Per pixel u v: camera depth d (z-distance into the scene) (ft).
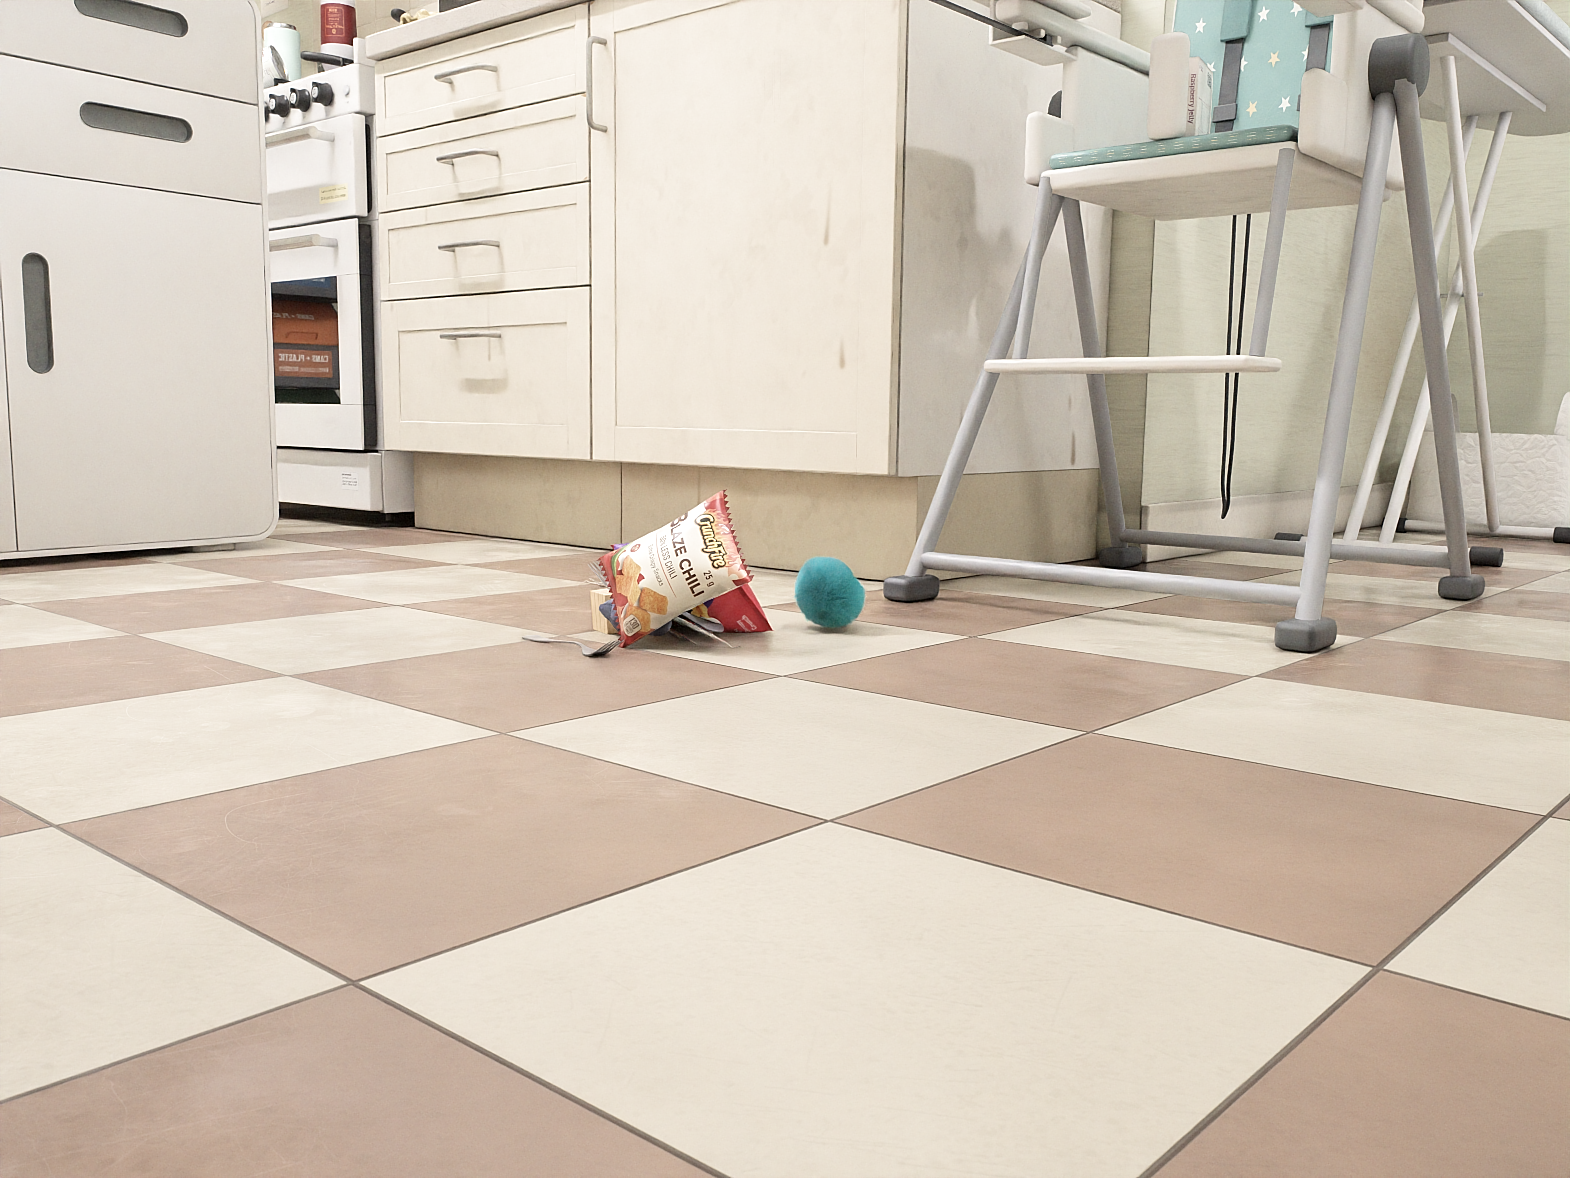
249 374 7.109
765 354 6.274
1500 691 3.877
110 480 6.589
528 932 1.988
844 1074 1.574
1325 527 4.618
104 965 1.851
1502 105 8.404
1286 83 5.831
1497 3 6.512
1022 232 6.461
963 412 6.236
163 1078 1.543
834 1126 1.459
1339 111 4.898
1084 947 1.962
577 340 7.119
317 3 11.825
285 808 2.584
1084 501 7.183
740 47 6.204
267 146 8.465
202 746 3.044
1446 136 10.384
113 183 6.497
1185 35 5.099
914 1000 1.776
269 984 1.797
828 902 2.128
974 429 5.708
